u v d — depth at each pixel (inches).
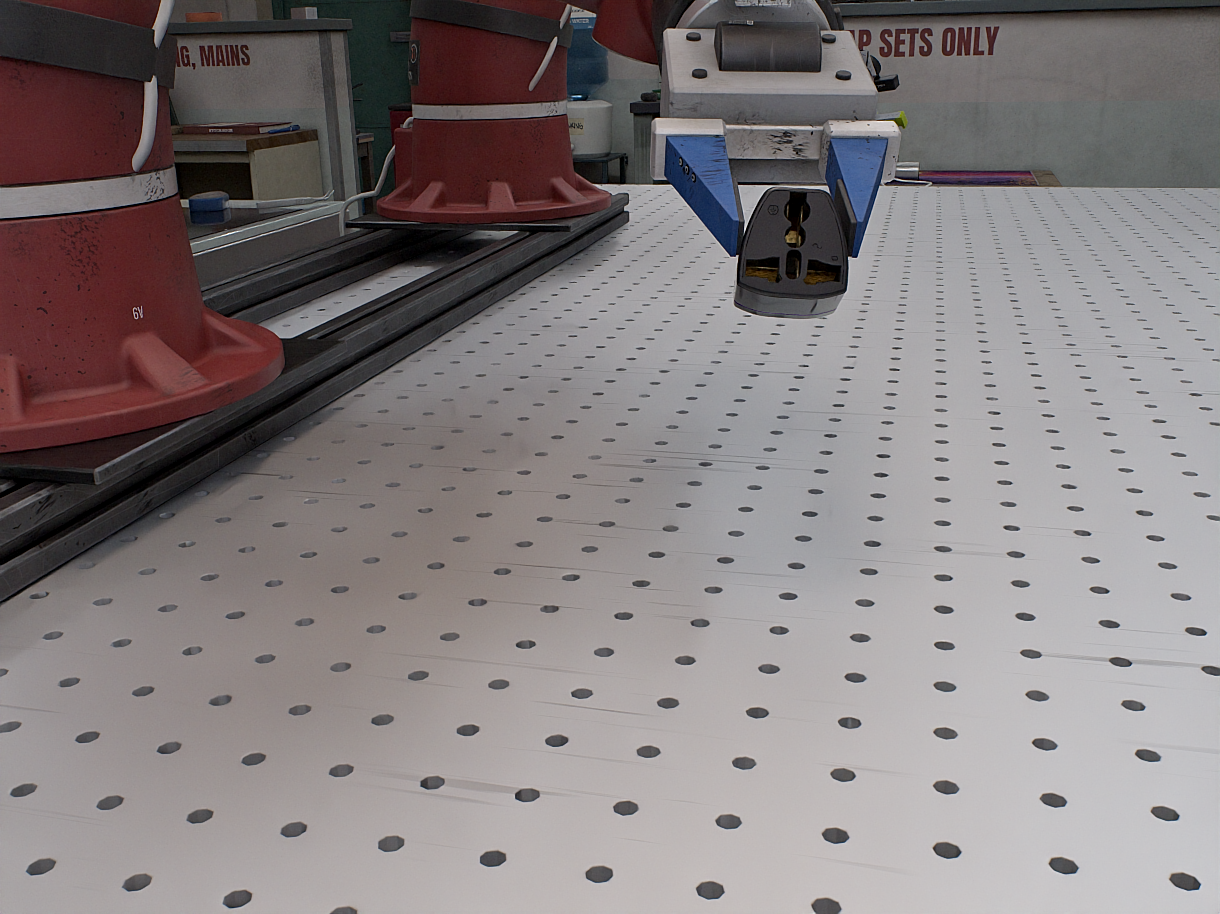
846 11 116.24
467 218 39.49
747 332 30.33
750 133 18.14
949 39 115.45
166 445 18.47
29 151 17.98
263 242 61.49
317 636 15.12
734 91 17.96
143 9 18.86
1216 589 15.85
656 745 12.61
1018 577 16.33
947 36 115.38
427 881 10.63
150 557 17.59
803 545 17.51
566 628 15.18
